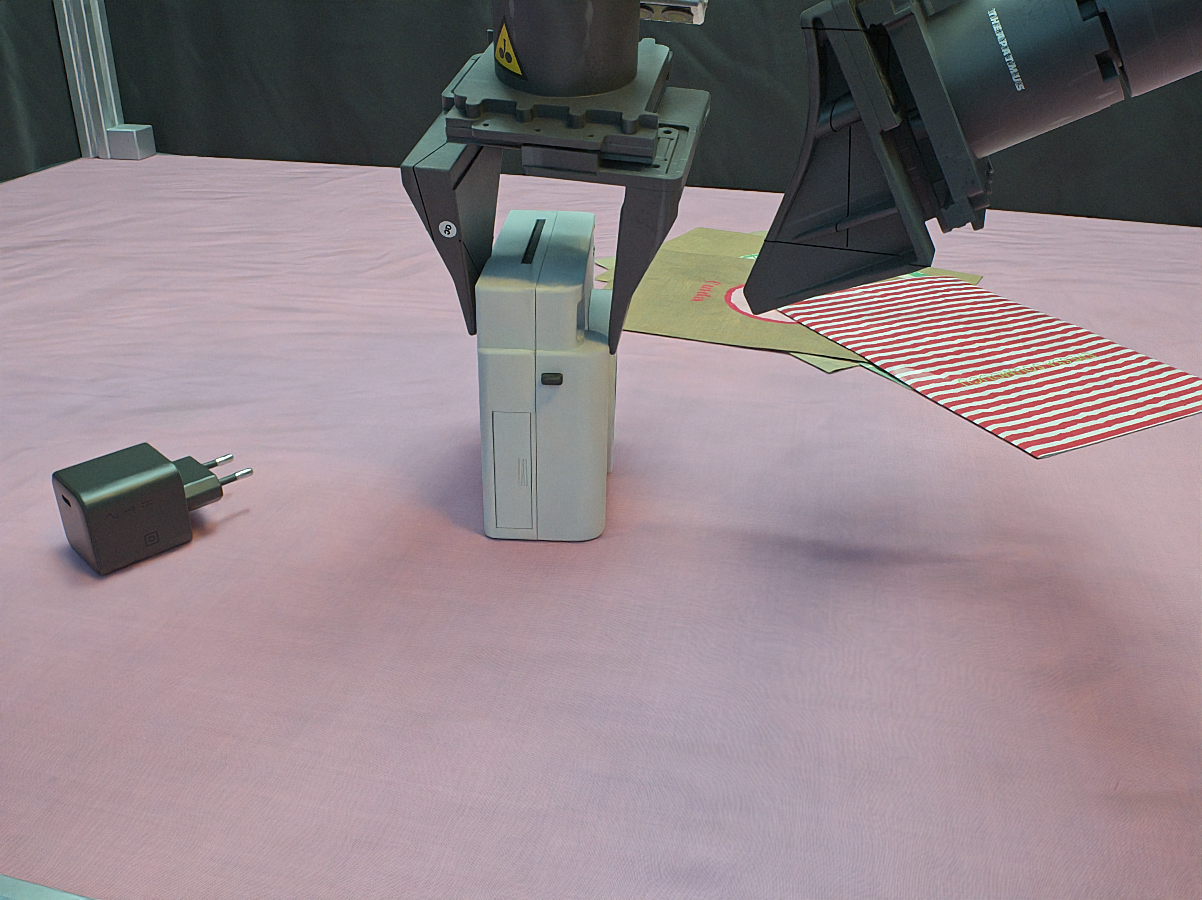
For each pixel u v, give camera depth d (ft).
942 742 1.137
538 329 1.354
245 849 0.985
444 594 1.376
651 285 2.540
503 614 1.339
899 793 1.067
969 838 1.013
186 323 2.286
